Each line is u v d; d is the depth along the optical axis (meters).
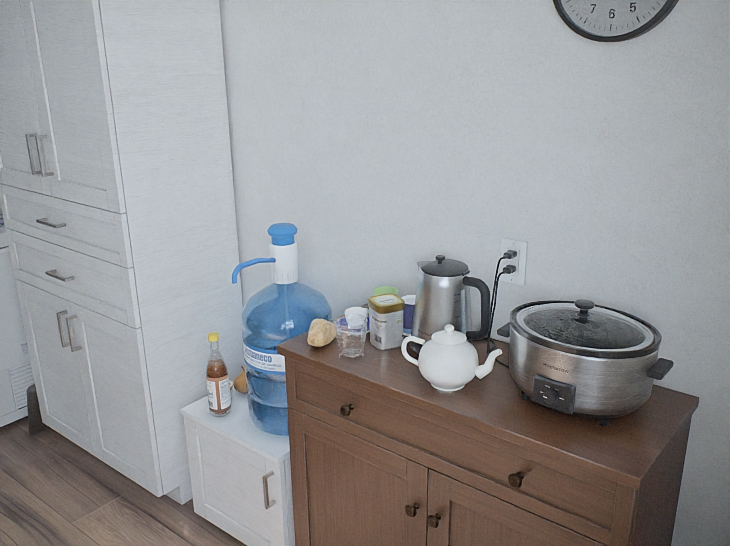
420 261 1.793
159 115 2.098
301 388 1.862
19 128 2.335
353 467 1.814
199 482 2.291
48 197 2.320
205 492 2.299
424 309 1.729
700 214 1.467
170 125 2.135
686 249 1.504
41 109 2.193
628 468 1.308
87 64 1.978
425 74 1.799
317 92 2.047
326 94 2.027
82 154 2.125
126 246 2.101
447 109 1.785
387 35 1.840
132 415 2.372
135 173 2.074
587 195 1.612
